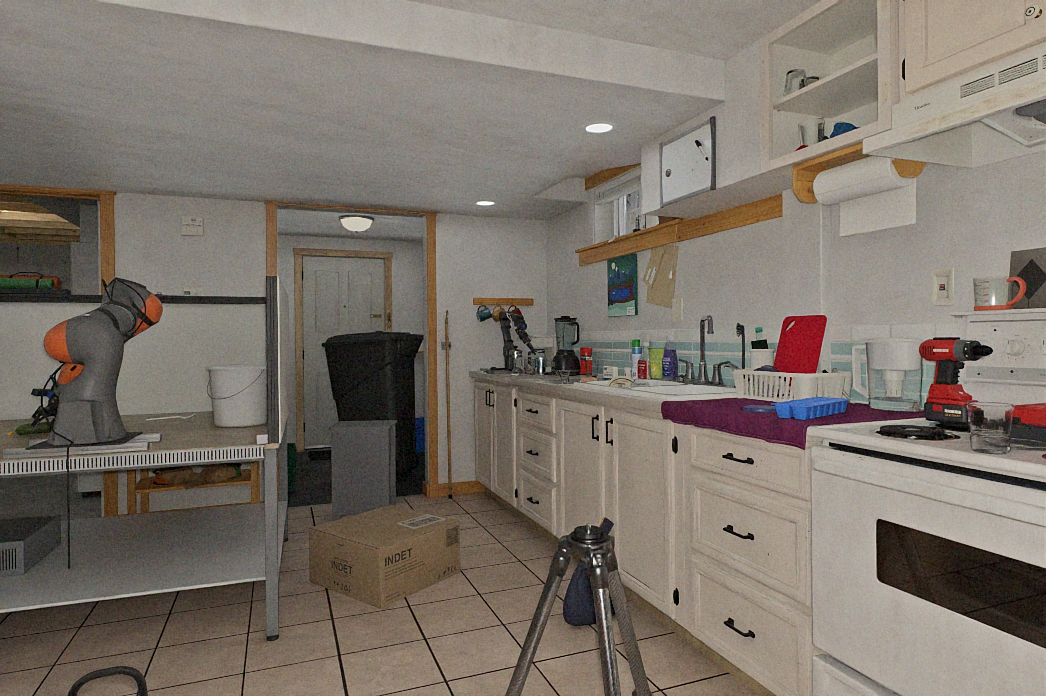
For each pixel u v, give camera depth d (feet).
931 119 5.011
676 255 10.692
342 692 6.677
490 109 8.142
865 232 6.593
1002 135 5.864
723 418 6.423
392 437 13.770
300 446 20.976
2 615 8.636
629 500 8.430
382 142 9.469
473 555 10.843
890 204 6.319
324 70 6.914
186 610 8.741
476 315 15.161
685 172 8.642
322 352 21.292
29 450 7.002
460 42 6.644
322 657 7.414
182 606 8.874
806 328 7.788
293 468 15.557
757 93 7.368
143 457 7.249
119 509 12.512
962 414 5.169
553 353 15.496
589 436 9.501
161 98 7.669
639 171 11.823
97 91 7.436
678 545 7.466
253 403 9.315
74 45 6.276
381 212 14.470
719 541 6.706
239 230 13.307
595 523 9.349
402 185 12.138
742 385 7.750
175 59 6.610
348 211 14.321
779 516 5.864
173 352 11.214
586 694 6.595
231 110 8.092
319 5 6.122
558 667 7.140
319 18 6.122
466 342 15.145
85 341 7.269
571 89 7.510
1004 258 5.878
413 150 9.886
